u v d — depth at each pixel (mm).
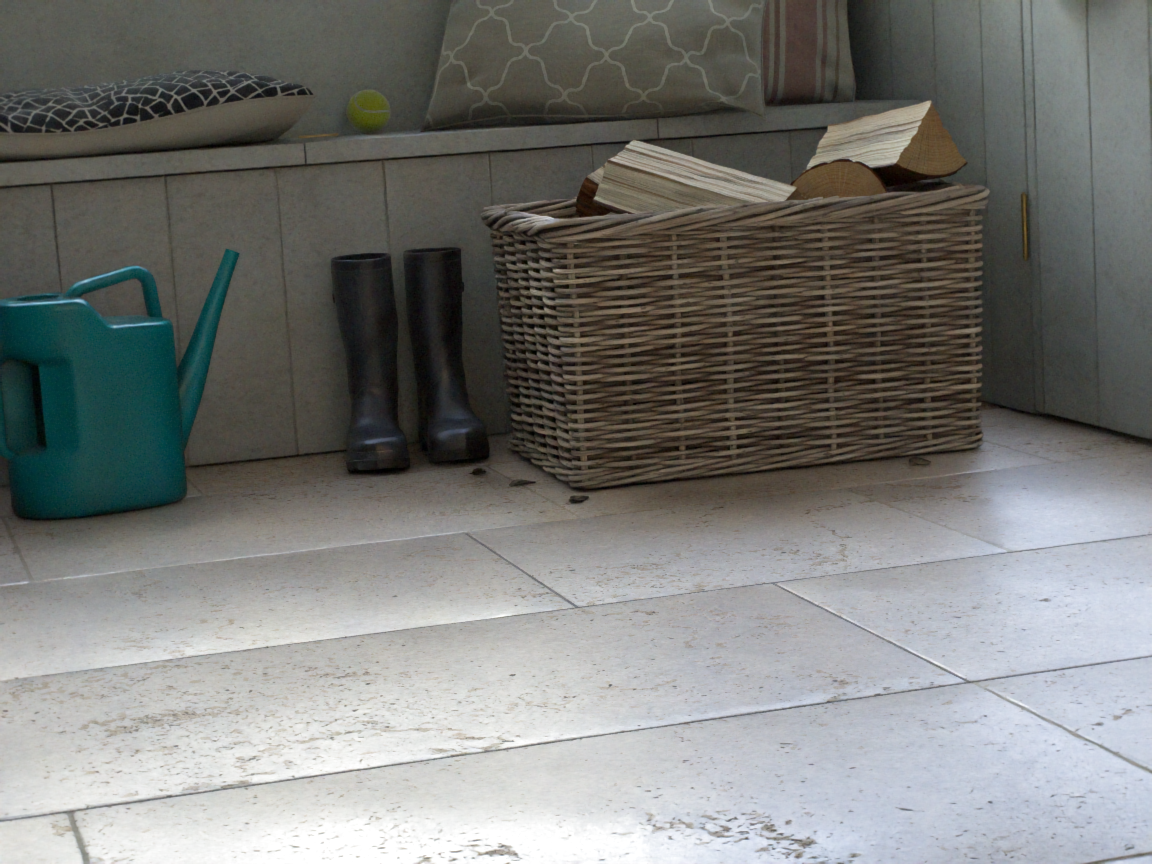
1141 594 2366
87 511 3132
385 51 3772
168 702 2183
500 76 3570
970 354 3212
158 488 3172
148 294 3196
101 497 3135
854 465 3176
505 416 3612
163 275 3438
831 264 3136
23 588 2719
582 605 2466
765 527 2805
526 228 3132
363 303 3386
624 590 2523
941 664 2151
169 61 3679
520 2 3621
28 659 2380
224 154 3421
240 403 3492
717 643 2275
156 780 1942
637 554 2699
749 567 2596
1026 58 3390
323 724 2078
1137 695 2013
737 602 2437
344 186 3497
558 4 3620
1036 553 2579
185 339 3458
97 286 3165
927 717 1986
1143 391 3178
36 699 2222
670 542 2753
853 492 2992
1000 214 3513
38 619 2556
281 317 3494
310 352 3512
